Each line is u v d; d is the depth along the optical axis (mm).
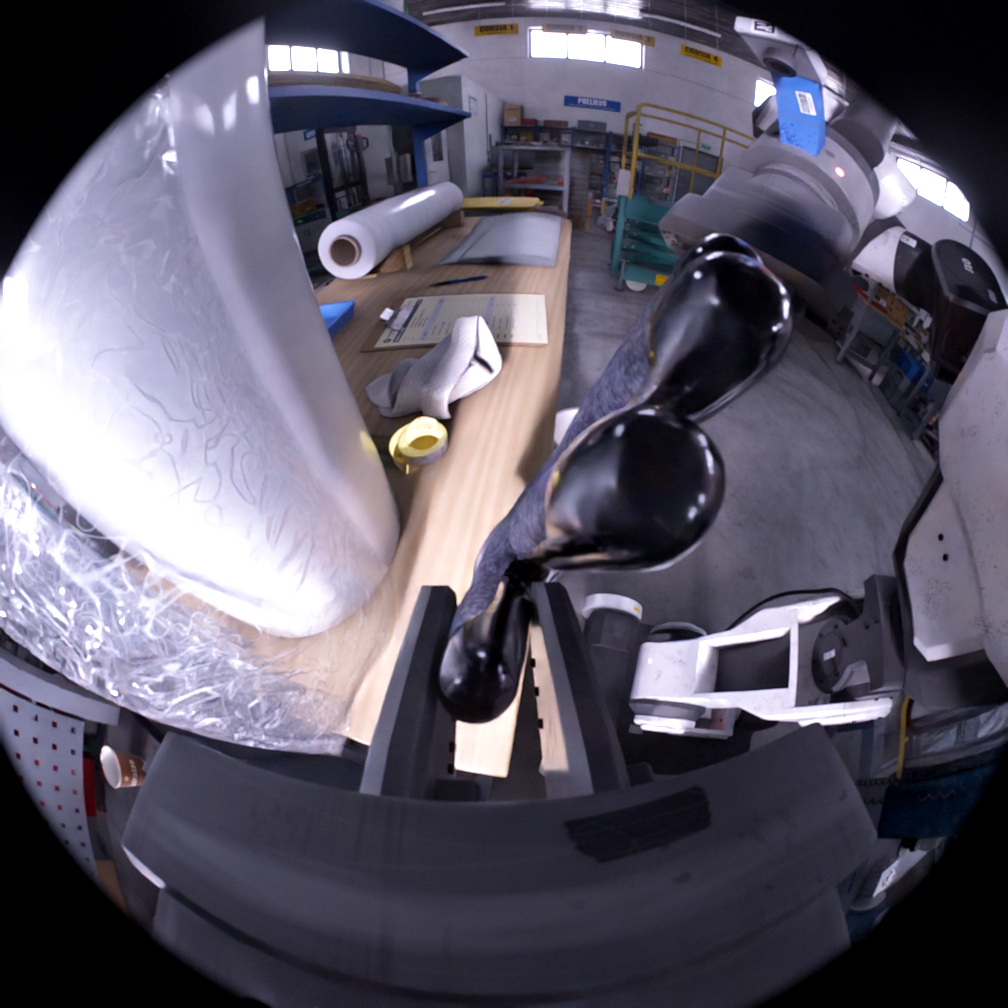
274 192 91
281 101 157
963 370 77
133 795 147
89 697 163
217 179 54
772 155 75
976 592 67
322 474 194
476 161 3584
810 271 87
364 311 629
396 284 706
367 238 600
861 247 152
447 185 933
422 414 437
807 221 82
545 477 51
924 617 124
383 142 2868
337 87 208
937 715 309
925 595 129
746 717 665
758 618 391
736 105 2310
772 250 97
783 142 62
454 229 1029
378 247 633
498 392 457
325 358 180
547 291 648
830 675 269
